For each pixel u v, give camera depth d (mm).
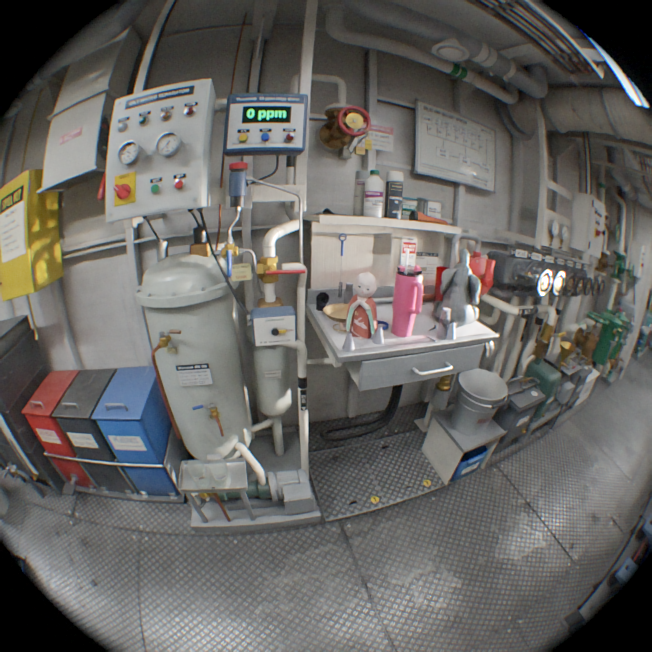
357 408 1802
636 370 2114
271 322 758
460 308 912
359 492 1263
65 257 880
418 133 1099
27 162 554
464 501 1152
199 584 699
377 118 1099
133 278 1052
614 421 1429
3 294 571
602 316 1592
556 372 1304
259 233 1213
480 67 788
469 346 891
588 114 582
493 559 797
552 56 343
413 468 1399
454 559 851
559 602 391
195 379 886
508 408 1290
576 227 1177
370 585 785
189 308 795
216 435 1013
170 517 985
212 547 893
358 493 1258
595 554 526
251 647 462
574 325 1962
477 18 433
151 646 287
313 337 1504
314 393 1658
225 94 856
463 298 917
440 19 539
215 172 1014
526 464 1303
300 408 1072
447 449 1275
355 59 898
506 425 1296
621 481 873
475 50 559
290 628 580
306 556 920
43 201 616
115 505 932
